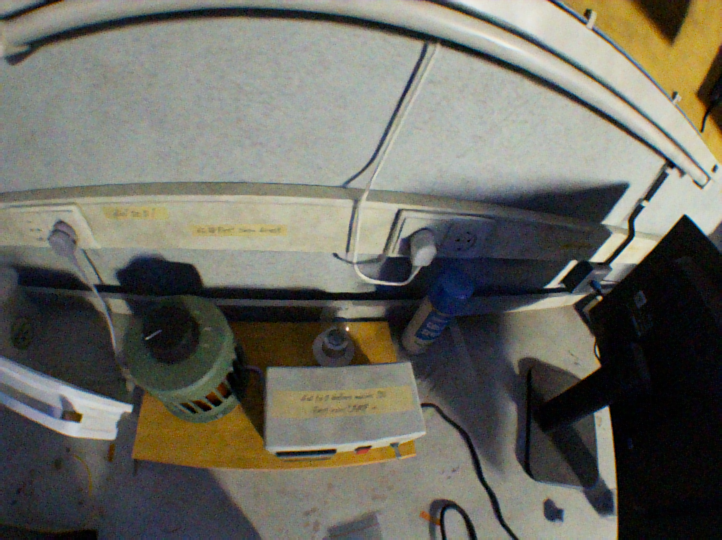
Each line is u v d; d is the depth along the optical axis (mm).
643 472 192
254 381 380
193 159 278
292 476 308
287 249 361
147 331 253
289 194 305
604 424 395
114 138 235
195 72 210
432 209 340
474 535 263
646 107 198
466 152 316
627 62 164
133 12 123
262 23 190
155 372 247
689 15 133
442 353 486
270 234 337
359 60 228
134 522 208
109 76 186
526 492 311
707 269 221
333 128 279
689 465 137
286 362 412
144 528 207
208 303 323
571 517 272
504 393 439
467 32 167
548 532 259
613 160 334
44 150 213
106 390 318
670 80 206
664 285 281
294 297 496
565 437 368
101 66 176
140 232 302
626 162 337
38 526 131
